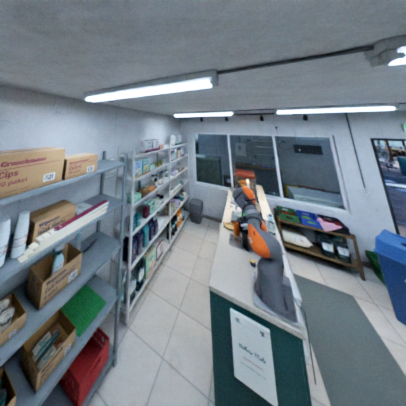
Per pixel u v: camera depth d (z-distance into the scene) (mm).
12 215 1170
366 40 541
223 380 1131
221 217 3515
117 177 2121
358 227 2518
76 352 1115
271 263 1195
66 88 1259
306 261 2505
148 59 708
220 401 1118
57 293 1106
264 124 3432
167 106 2266
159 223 2488
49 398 1166
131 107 2418
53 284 1090
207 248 2756
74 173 1240
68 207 1250
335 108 1994
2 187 871
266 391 984
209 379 1320
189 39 545
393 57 512
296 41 551
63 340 1161
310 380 1320
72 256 1338
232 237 1833
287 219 2721
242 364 1063
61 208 1233
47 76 962
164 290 2038
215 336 1200
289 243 2691
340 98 1559
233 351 1099
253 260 1480
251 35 518
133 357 1442
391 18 433
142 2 386
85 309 1375
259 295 1174
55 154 1129
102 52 646
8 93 1214
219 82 1053
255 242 1232
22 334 892
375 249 1907
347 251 2328
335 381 1314
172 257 2558
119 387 1275
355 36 518
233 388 1097
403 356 1465
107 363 1342
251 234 1287
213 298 1252
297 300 1356
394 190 5476
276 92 1328
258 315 1095
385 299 1955
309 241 2618
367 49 570
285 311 1074
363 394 1251
